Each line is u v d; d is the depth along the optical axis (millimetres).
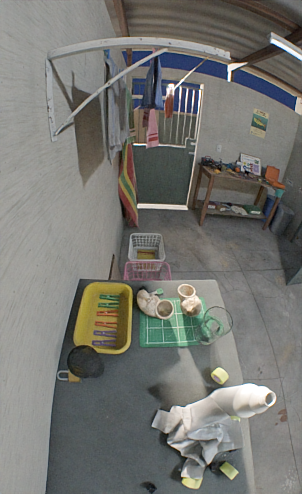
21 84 155
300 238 2392
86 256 719
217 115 1744
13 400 166
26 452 117
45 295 371
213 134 1957
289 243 2242
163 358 420
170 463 184
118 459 192
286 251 2079
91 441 225
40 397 253
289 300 1435
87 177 670
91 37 297
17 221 264
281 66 721
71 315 507
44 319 355
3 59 85
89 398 321
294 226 2151
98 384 355
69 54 182
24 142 237
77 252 608
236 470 123
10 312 234
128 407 313
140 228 2329
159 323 502
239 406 197
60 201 446
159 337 467
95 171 781
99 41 167
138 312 532
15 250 262
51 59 180
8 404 149
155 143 917
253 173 2060
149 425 275
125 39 169
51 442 196
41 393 263
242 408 190
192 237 2217
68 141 435
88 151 638
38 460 128
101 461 182
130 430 262
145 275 1719
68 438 219
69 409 287
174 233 2268
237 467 142
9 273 243
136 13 459
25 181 272
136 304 554
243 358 1059
